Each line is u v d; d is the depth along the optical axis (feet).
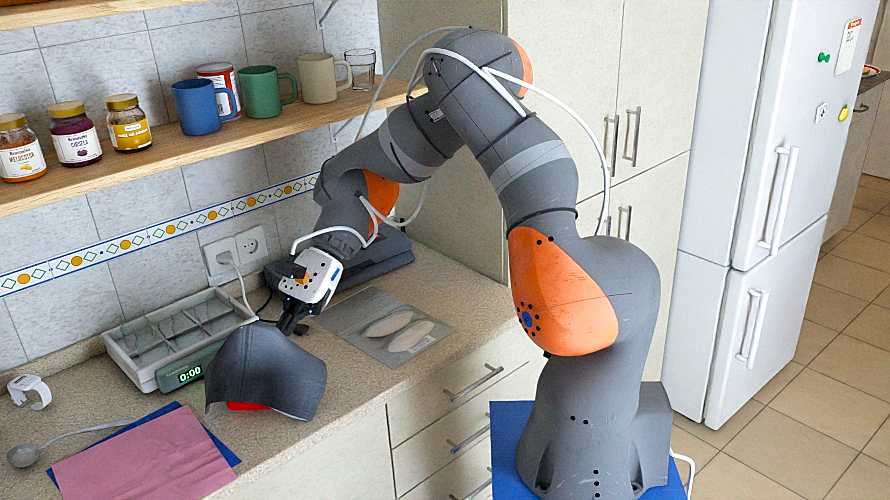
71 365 4.872
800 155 6.880
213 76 4.609
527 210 3.463
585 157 5.741
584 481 3.733
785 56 5.941
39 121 4.281
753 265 7.013
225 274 5.516
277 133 4.603
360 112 4.996
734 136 6.529
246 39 4.994
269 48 5.135
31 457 4.089
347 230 4.402
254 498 4.127
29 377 4.444
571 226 3.409
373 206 4.523
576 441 3.685
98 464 4.016
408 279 5.741
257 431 4.219
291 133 4.674
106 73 4.447
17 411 4.479
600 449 3.681
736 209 6.792
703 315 7.507
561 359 3.797
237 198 5.361
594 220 6.148
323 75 4.957
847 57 6.775
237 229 5.455
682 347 7.879
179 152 4.256
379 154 4.177
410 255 5.977
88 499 3.789
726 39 6.266
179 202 5.061
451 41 3.586
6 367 4.630
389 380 4.594
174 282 5.244
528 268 3.359
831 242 12.008
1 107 4.123
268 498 4.204
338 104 5.027
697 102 6.694
